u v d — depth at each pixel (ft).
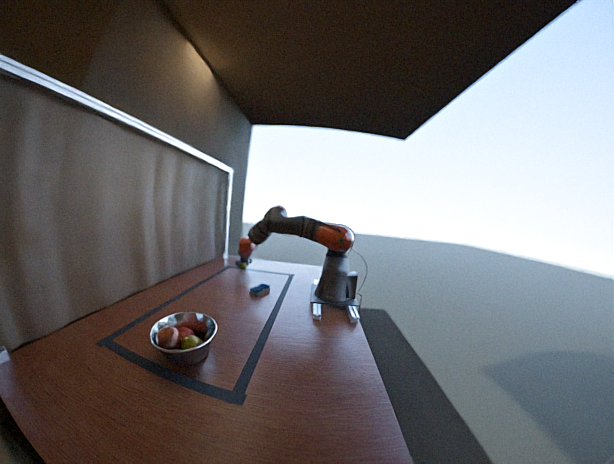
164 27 1.981
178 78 2.905
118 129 1.923
